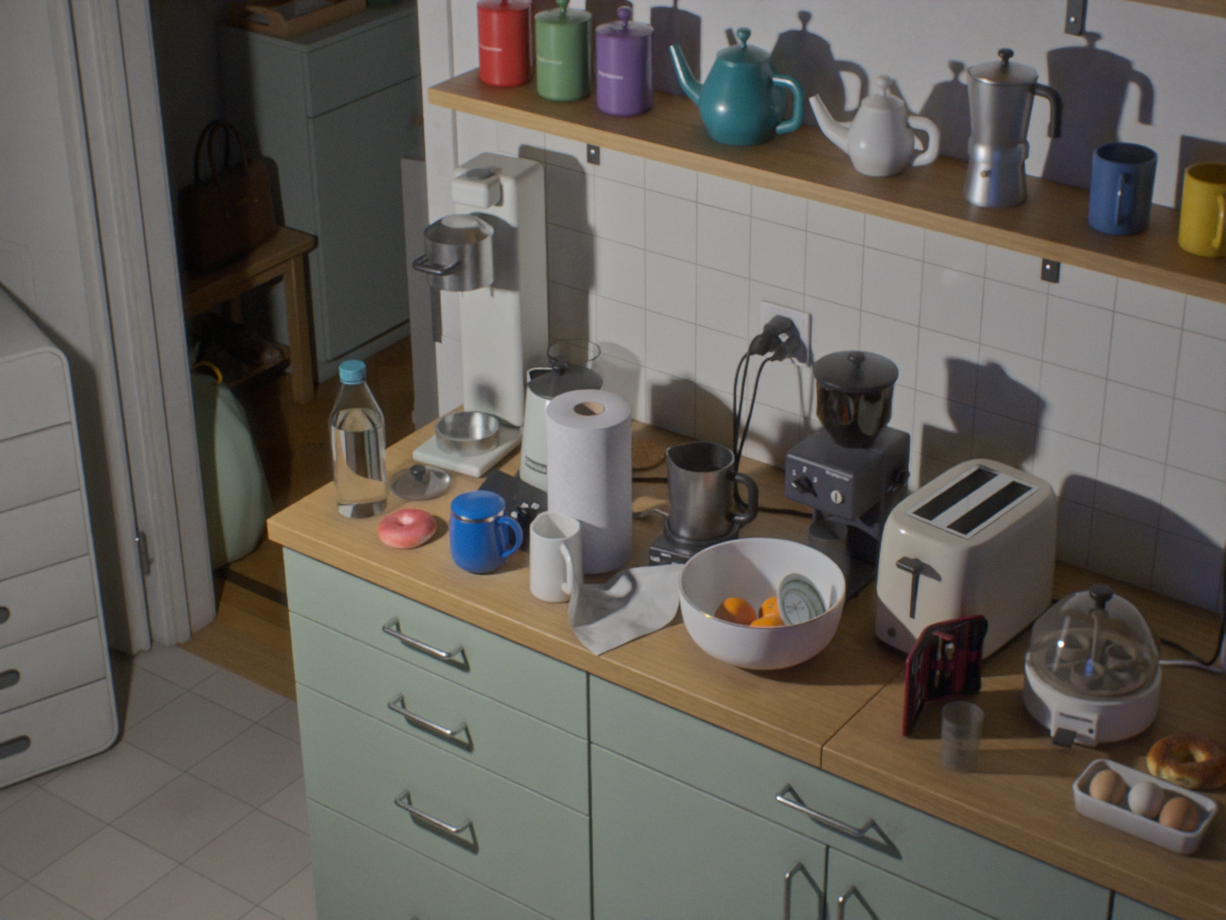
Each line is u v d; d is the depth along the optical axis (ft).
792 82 9.669
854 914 9.226
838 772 8.849
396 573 10.094
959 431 10.226
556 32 10.236
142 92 13.401
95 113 13.223
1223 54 8.759
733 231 10.595
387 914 11.337
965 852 8.707
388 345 19.315
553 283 11.460
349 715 10.879
